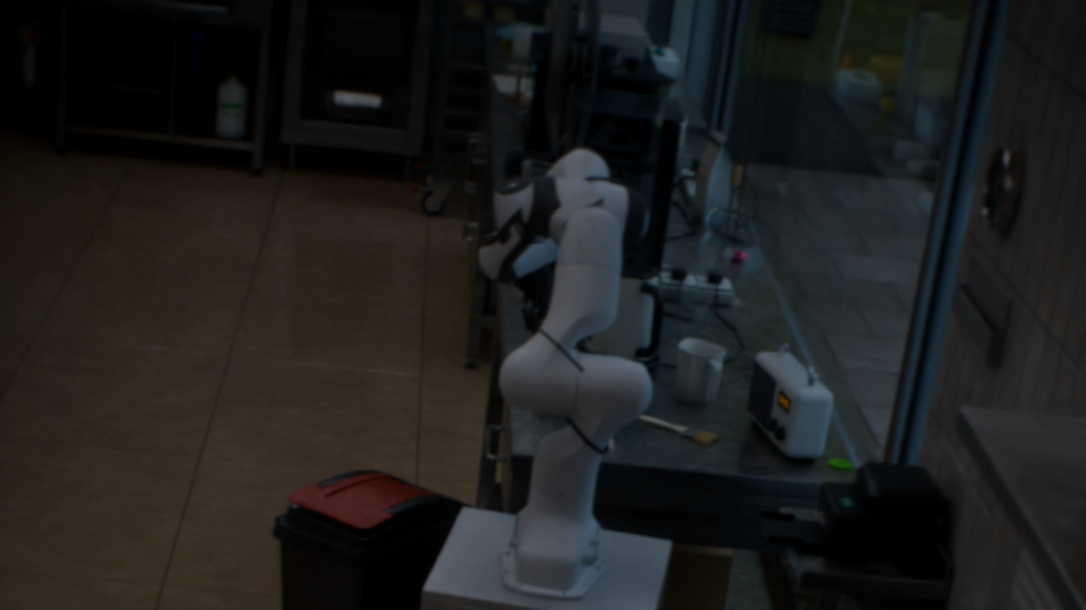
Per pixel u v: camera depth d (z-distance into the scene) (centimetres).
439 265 840.4
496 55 773.0
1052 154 302.2
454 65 878.8
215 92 1001.1
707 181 599.8
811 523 345.3
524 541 374.9
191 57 902.6
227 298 770.5
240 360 712.8
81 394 666.6
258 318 754.5
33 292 749.9
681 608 488.8
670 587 486.5
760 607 510.2
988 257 329.9
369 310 778.2
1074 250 288.2
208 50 993.0
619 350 475.6
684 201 626.4
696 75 956.6
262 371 705.8
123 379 683.1
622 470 429.0
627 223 378.9
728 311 531.8
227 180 915.7
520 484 429.8
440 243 868.6
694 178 629.6
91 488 601.8
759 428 456.9
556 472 373.4
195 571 561.2
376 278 814.6
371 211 899.4
